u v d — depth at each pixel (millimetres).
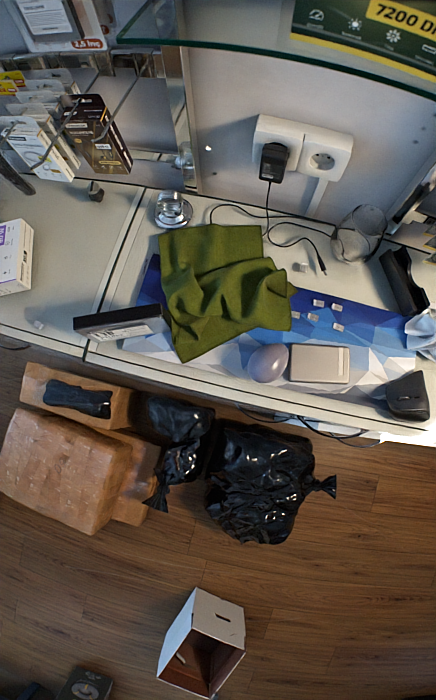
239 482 1168
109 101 494
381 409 571
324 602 1322
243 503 1179
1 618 1277
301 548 1391
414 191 499
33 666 1213
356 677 1206
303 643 1270
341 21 183
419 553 1363
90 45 290
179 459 1200
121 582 1352
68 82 414
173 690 1206
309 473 1262
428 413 515
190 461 1197
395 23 169
